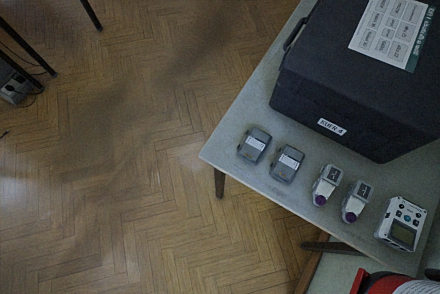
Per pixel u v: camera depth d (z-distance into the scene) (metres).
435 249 0.598
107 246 1.273
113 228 1.302
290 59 0.554
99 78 1.605
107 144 1.456
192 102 1.550
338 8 0.605
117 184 1.379
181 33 1.730
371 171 0.663
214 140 0.690
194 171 1.405
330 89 0.535
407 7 0.605
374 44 0.568
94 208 1.335
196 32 1.733
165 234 1.293
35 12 1.781
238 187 1.376
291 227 1.308
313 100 0.593
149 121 1.506
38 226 1.304
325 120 0.631
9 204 1.341
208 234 1.294
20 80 1.508
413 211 0.590
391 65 0.550
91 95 1.564
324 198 0.607
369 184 0.611
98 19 1.767
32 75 1.609
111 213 1.327
